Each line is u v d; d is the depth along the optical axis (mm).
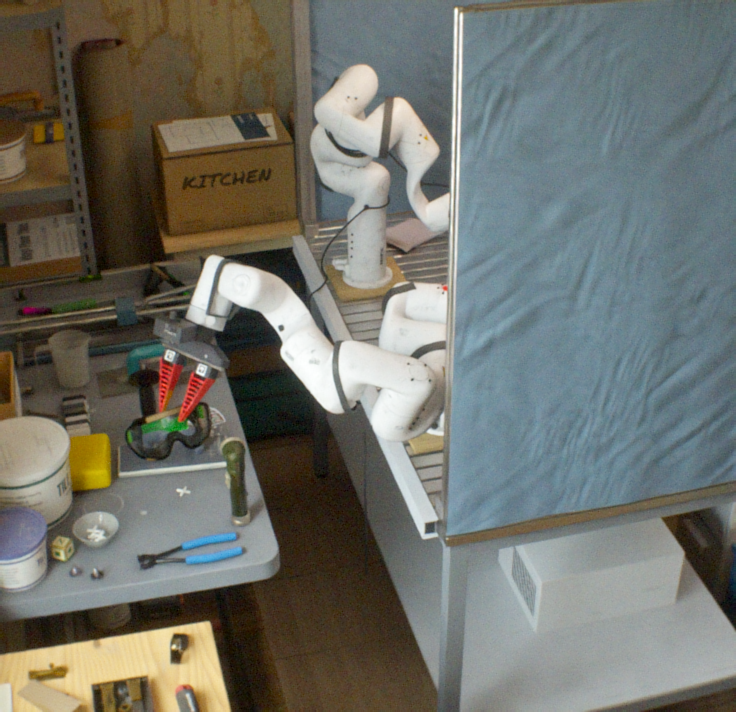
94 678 2143
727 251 2152
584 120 1950
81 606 2348
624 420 2298
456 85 1896
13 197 3223
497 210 1996
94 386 2927
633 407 2285
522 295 2097
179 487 2601
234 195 3654
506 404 2210
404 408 2232
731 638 2934
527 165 1967
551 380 2211
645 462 2368
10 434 2501
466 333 2107
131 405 2859
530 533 2414
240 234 3673
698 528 3360
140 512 2532
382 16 3192
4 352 2772
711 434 2377
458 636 2519
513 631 2981
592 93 1928
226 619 2633
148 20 3815
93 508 2544
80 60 3728
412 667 3194
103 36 3805
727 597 3246
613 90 1933
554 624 2968
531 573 2940
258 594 3435
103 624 3313
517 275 2072
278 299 2375
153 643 2216
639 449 2344
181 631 2242
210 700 2100
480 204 1982
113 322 3124
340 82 2752
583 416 2273
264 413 3981
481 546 2400
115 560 2408
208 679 2142
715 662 2870
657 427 2330
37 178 3280
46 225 3932
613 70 1915
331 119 2719
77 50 3807
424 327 2400
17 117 3417
